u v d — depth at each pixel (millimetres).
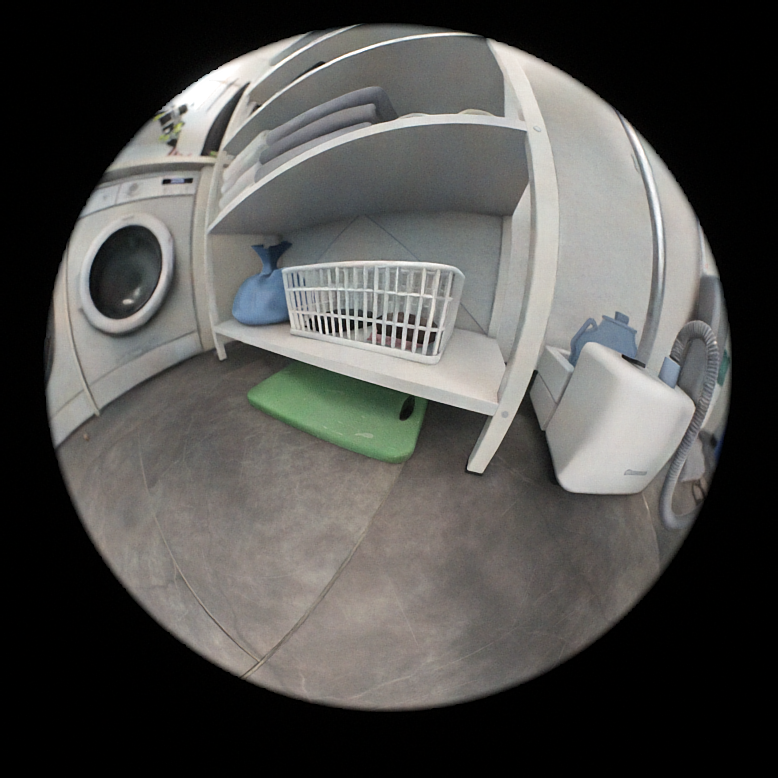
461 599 96
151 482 122
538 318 155
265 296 430
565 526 141
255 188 222
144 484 108
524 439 326
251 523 159
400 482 256
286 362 591
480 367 301
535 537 146
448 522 195
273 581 99
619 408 111
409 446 289
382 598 105
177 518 106
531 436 332
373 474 267
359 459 291
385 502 225
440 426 371
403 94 143
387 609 92
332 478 253
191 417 297
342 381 455
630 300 241
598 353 167
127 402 237
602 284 287
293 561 131
